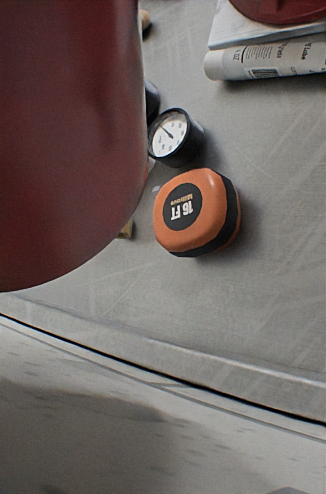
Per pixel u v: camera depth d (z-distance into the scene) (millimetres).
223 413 227
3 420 126
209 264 414
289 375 258
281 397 256
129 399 210
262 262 381
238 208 399
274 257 375
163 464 124
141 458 125
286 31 411
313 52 375
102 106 89
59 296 535
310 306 344
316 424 245
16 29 62
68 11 67
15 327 396
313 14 384
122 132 101
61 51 71
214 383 286
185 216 394
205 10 510
